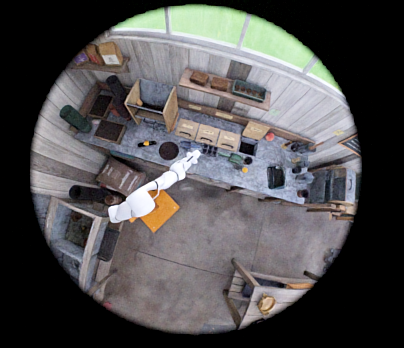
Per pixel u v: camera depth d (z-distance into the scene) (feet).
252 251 6.420
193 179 7.023
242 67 2.867
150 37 2.747
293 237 6.634
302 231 6.716
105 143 4.278
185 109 4.665
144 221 6.443
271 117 4.078
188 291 5.902
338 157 4.721
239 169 4.312
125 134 4.373
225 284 6.041
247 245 6.472
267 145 4.536
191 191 6.892
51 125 3.370
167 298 5.781
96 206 5.737
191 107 4.525
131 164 7.029
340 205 4.326
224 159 4.357
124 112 3.994
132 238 6.289
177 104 4.296
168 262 6.148
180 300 5.790
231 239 6.502
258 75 2.930
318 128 3.798
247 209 6.838
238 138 4.486
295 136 4.336
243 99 3.134
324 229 6.777
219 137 4.460
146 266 6.054
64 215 4.093
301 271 6.262
